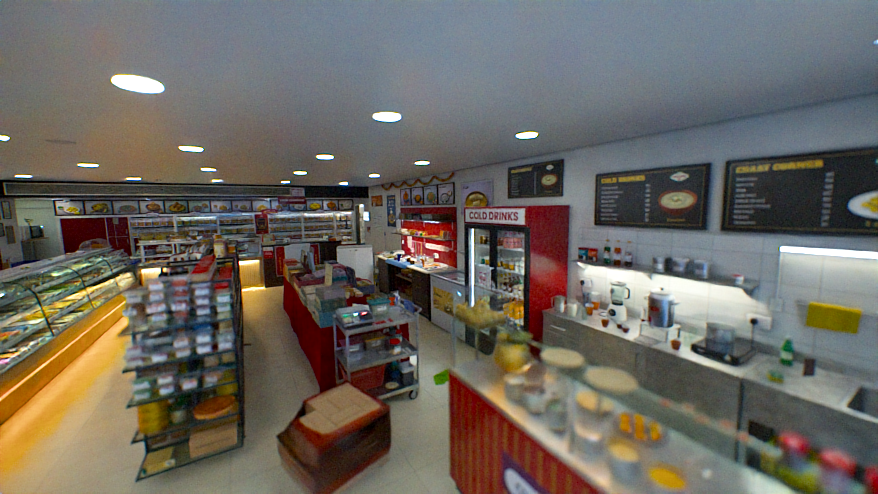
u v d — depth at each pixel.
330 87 1.760
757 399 2.084
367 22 1.150
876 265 1.997
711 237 2.693
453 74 1.613
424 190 6.823
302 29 1.188
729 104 2.179
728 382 2.213
